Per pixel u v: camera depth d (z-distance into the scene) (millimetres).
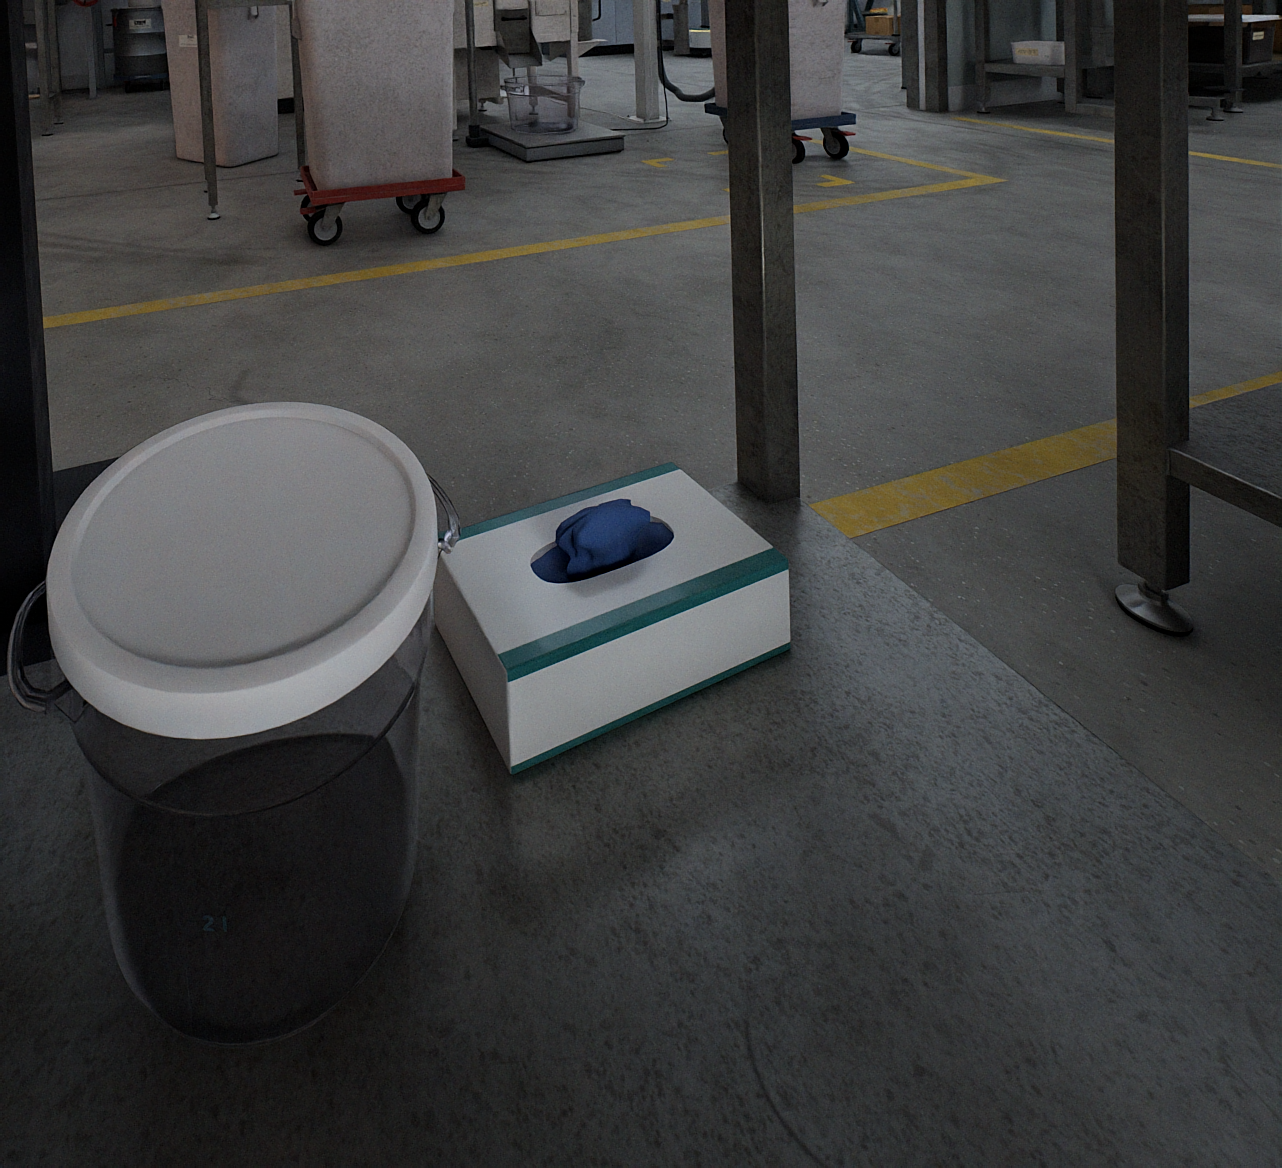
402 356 1364
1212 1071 318
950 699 485
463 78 3813
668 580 510
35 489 789
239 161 2986
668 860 404
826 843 408
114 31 5678
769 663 517
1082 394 1144
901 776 440
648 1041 335
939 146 2765
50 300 1704
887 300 1500
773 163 664
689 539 546
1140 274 736
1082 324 1364
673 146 2974
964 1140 303
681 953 365
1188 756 620
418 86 1991
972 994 346
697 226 2001
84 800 449
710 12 2942
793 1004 345
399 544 393
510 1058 332
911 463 1003
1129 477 753
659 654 486
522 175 2630
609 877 398
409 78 1984
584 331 1429
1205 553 829
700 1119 312
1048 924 370
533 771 453
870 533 882
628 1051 333
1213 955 355
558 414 1157
